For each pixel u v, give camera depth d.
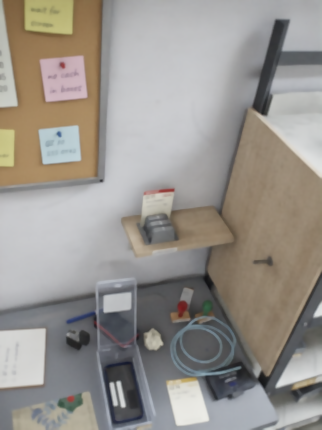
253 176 0.965
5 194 0.921
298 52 0.902
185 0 0.789
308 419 1.331
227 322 1.224
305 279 0.836
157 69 0.856
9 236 0.995
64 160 0.891
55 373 1.004
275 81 0.967
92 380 1.001
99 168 0.933
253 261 0.924
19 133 0.828
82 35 0.752
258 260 0.928
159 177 1.031
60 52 0.758
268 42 0.899
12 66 0.746
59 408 0.942
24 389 0.966
